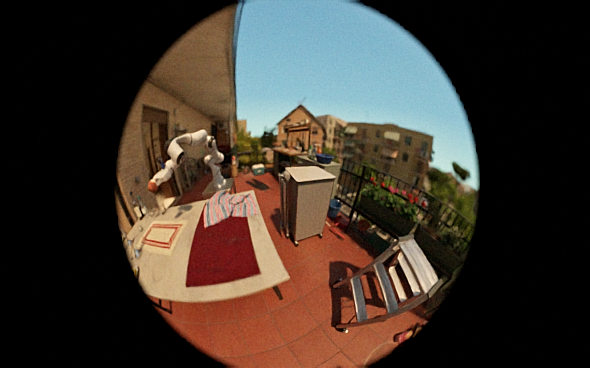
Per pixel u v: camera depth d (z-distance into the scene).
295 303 0.614
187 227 0.407
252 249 0.411
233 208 0.638
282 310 0.544
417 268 0.207
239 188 2.569
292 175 0.994
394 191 0.804
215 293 0.189
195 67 0.617
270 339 0.278
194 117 2.492
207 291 0.180
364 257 1.010
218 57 0.714
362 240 1.264
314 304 0.602
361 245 1.188
